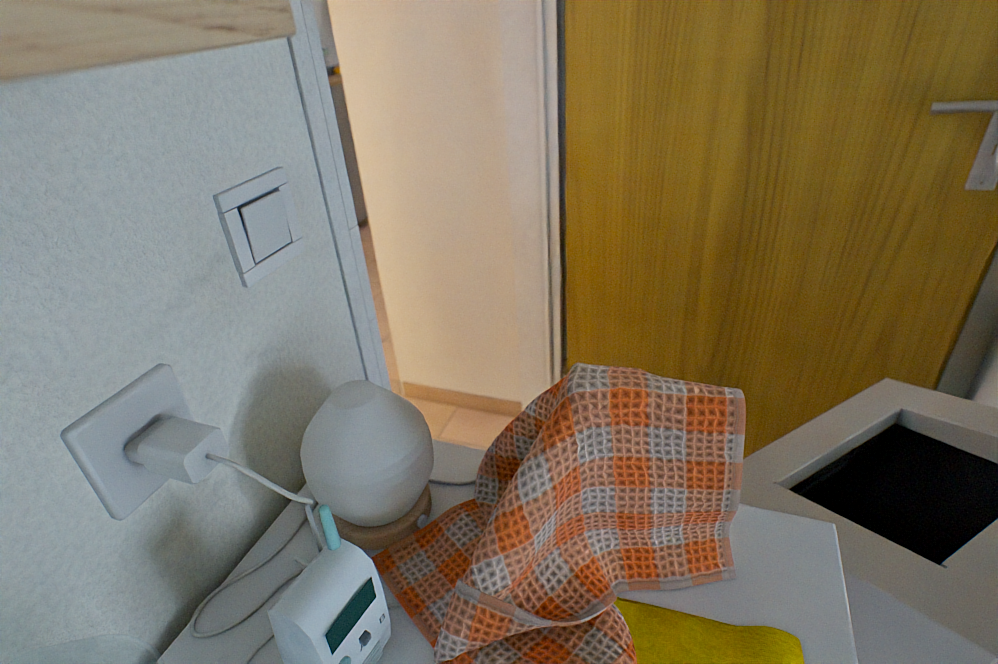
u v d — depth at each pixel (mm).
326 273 611
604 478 423
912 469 853
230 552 528
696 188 1279
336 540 380
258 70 485
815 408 1417
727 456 395
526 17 1259
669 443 400
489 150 1514
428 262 1778
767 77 1112
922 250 1143
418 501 527
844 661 403
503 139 1485
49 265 350
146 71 392
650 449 406
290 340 570
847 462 831
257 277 506
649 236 1386
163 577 460
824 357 1342
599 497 431
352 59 1518
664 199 1324
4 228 325
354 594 372
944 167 1060
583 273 1520
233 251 480
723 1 1082
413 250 1774
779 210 1224
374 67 1508
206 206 454
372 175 1686
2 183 321
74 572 390
